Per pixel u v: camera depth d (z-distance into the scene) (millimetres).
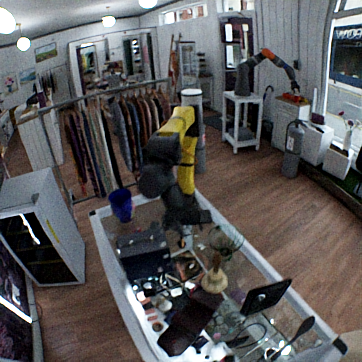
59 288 1547
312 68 2405
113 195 901
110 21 4058
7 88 5065
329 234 1770
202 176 2745
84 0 2896
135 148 2018
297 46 2423
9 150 4292
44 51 5191
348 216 1899
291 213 2084
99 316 1364
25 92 5545
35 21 3283
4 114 4575
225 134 3354
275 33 2644
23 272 1498
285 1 2185
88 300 1477
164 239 662
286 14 2285
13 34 3716
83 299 1481
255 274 1589
